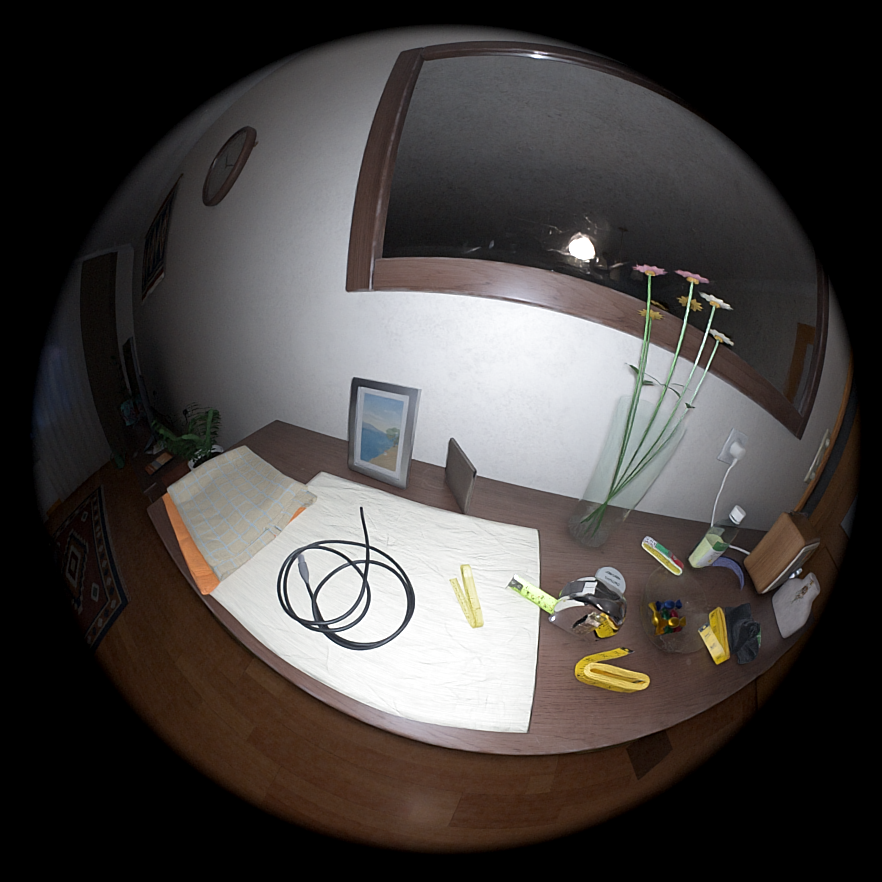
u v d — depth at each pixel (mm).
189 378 734
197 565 175
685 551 295
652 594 234
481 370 402
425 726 115
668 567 269
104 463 772
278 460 432
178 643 333
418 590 255
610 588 185
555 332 336
